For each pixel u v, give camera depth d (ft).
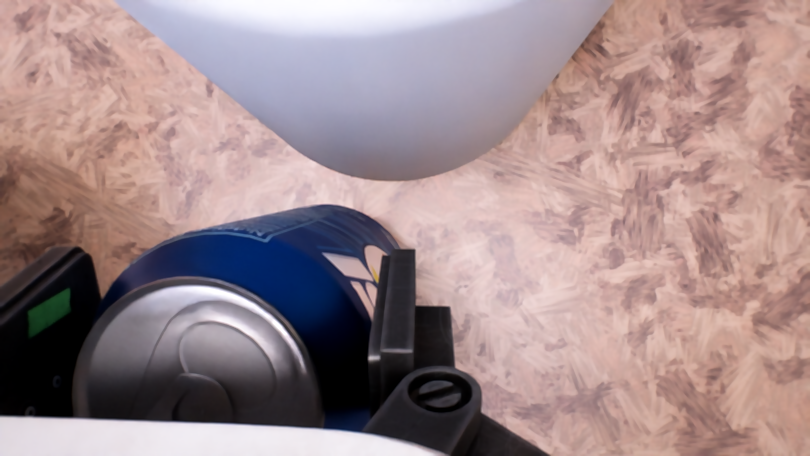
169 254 0.395
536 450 0.276
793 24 0.868
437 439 0.257
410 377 0.297
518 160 0.875
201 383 0.368
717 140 0.866
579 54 0.878
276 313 0.355
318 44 0.287
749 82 0.868
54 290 0.388
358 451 0.187
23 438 0.191
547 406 0.861
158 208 0.891
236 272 0.376
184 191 0.890
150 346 0.372
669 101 0.871
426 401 0.288
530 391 0.862
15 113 0.904
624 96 0.873
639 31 0.876
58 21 0.907
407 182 0.879
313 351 0.369
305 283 0.388
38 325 0.370
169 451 0.186
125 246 0.891
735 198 0.862
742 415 0.851
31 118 0.903
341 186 0.883
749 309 0.856
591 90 0.875
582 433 0.858
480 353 0.867
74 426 0.197
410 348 0.305
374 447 0.189
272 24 0.272
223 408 0.368
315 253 0.420
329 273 0.405
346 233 0.545
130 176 0.894
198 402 0.369
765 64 0.868
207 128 0.893
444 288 0.872
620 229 0.866
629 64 0.875
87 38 0.904
